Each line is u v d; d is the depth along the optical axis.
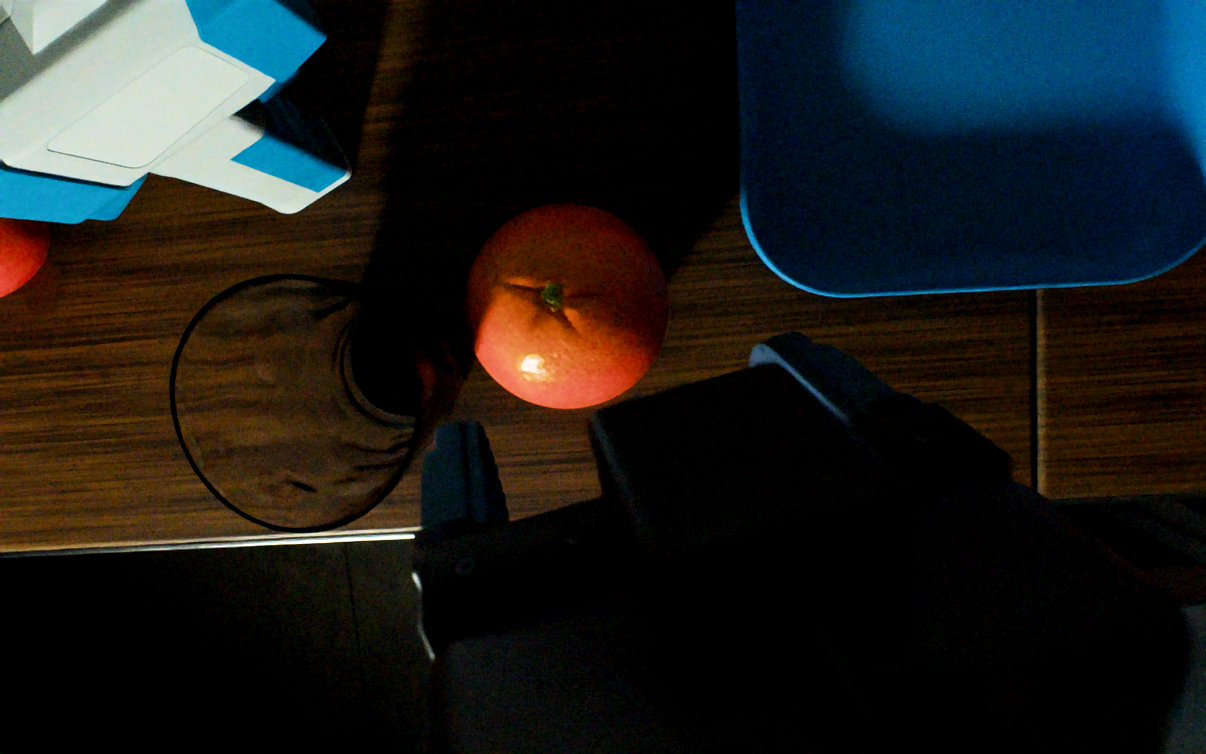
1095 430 0.295
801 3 0.284
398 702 1.188
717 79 0.292
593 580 0.104
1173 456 0.293
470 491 0.143
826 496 0.078
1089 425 0.295
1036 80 0.279
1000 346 0.295
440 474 0.149
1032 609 0.085
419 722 1.189
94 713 1.251
